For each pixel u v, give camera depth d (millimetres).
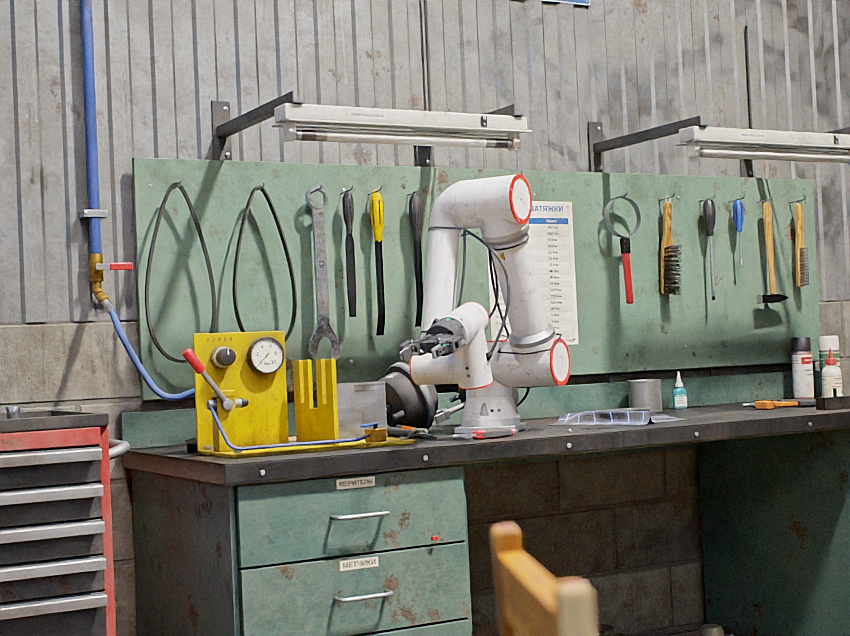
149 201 3357
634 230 4042
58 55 3313
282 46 3599
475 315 3055
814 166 4544
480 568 3828
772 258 4299
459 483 2993
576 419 3530
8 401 3211
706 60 4330
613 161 4131
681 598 4174
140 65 3413
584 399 3999
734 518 4067
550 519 3950
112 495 3322
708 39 4330
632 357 4070
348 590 2849
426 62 3822
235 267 3396
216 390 2902
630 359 4066
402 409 3428
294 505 2798
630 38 4174
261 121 3294
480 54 3913
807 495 3802
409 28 3801
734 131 3726
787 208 4407
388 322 3670
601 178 4044
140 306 3334
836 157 3939
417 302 3670
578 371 3971
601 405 4028
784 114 4487
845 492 3679
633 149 4161
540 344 3250
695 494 4226
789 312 4391
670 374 4193
